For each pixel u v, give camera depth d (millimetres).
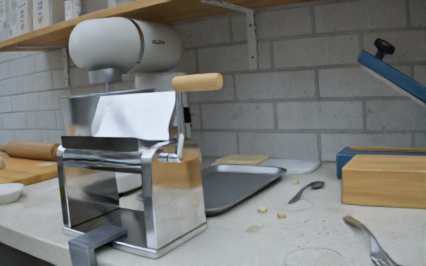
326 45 914
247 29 1005
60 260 542
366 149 761
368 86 877
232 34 1038
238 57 1039
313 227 551
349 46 885
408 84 695
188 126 1014
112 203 648
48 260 560
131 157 519
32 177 924
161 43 923
